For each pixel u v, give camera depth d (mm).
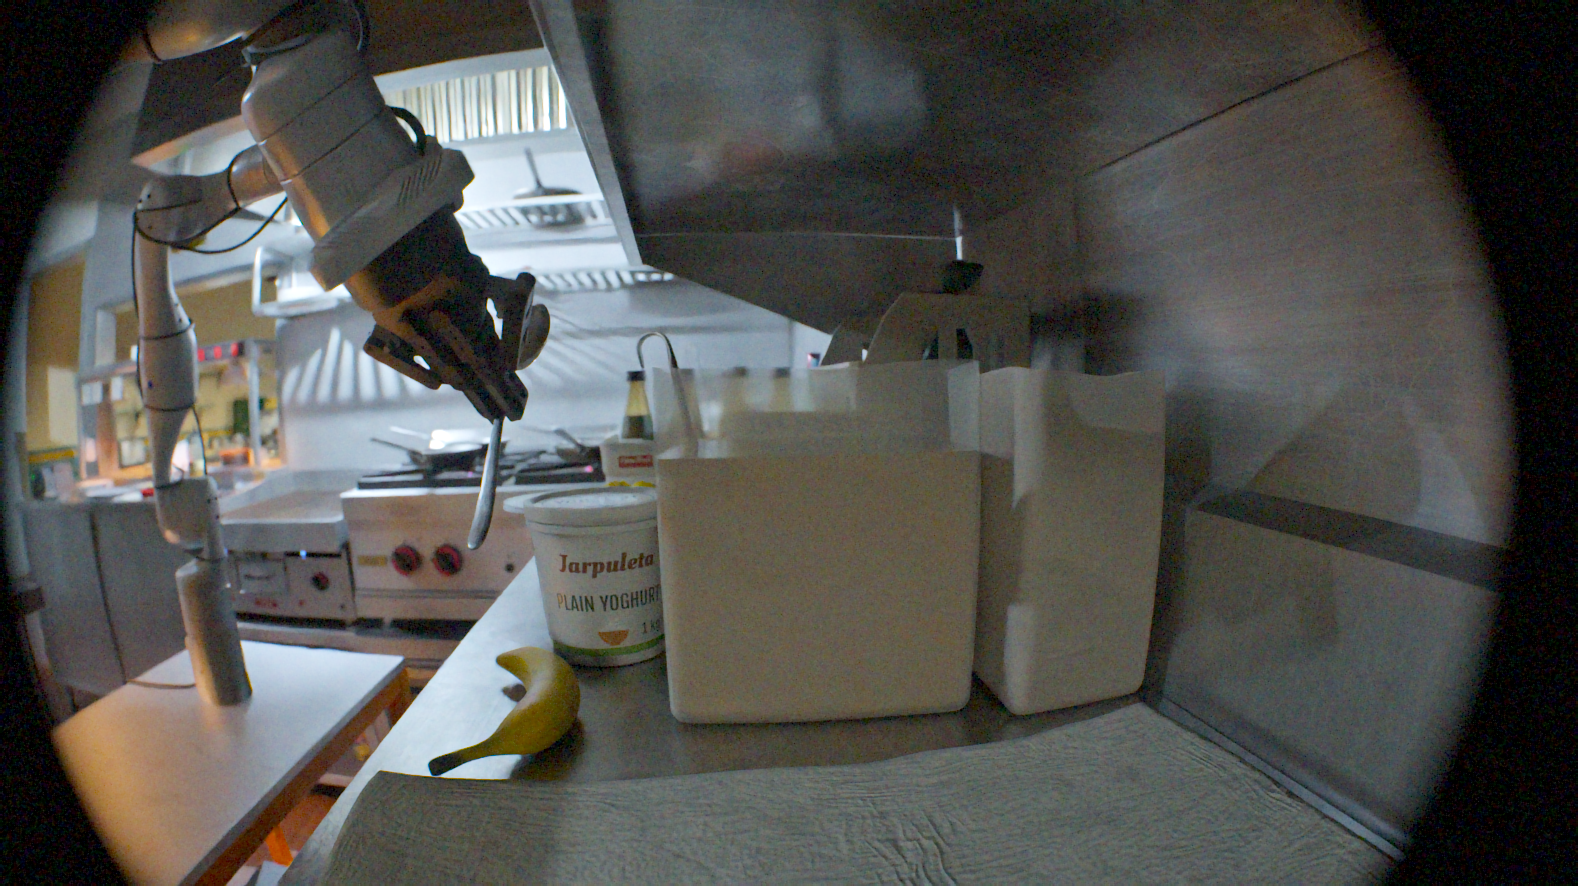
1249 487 369
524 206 1925
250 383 1897
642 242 802
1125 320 507
